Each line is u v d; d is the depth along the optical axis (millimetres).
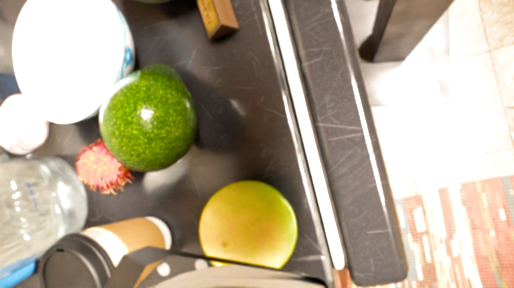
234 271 80
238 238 209
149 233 274
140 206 318
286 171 273
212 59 286
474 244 965
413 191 1014
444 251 993
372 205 258
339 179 264
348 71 257
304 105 281
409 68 983
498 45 919
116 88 215
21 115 271
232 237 210
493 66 925
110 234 240
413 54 977
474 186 958
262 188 233
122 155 209
